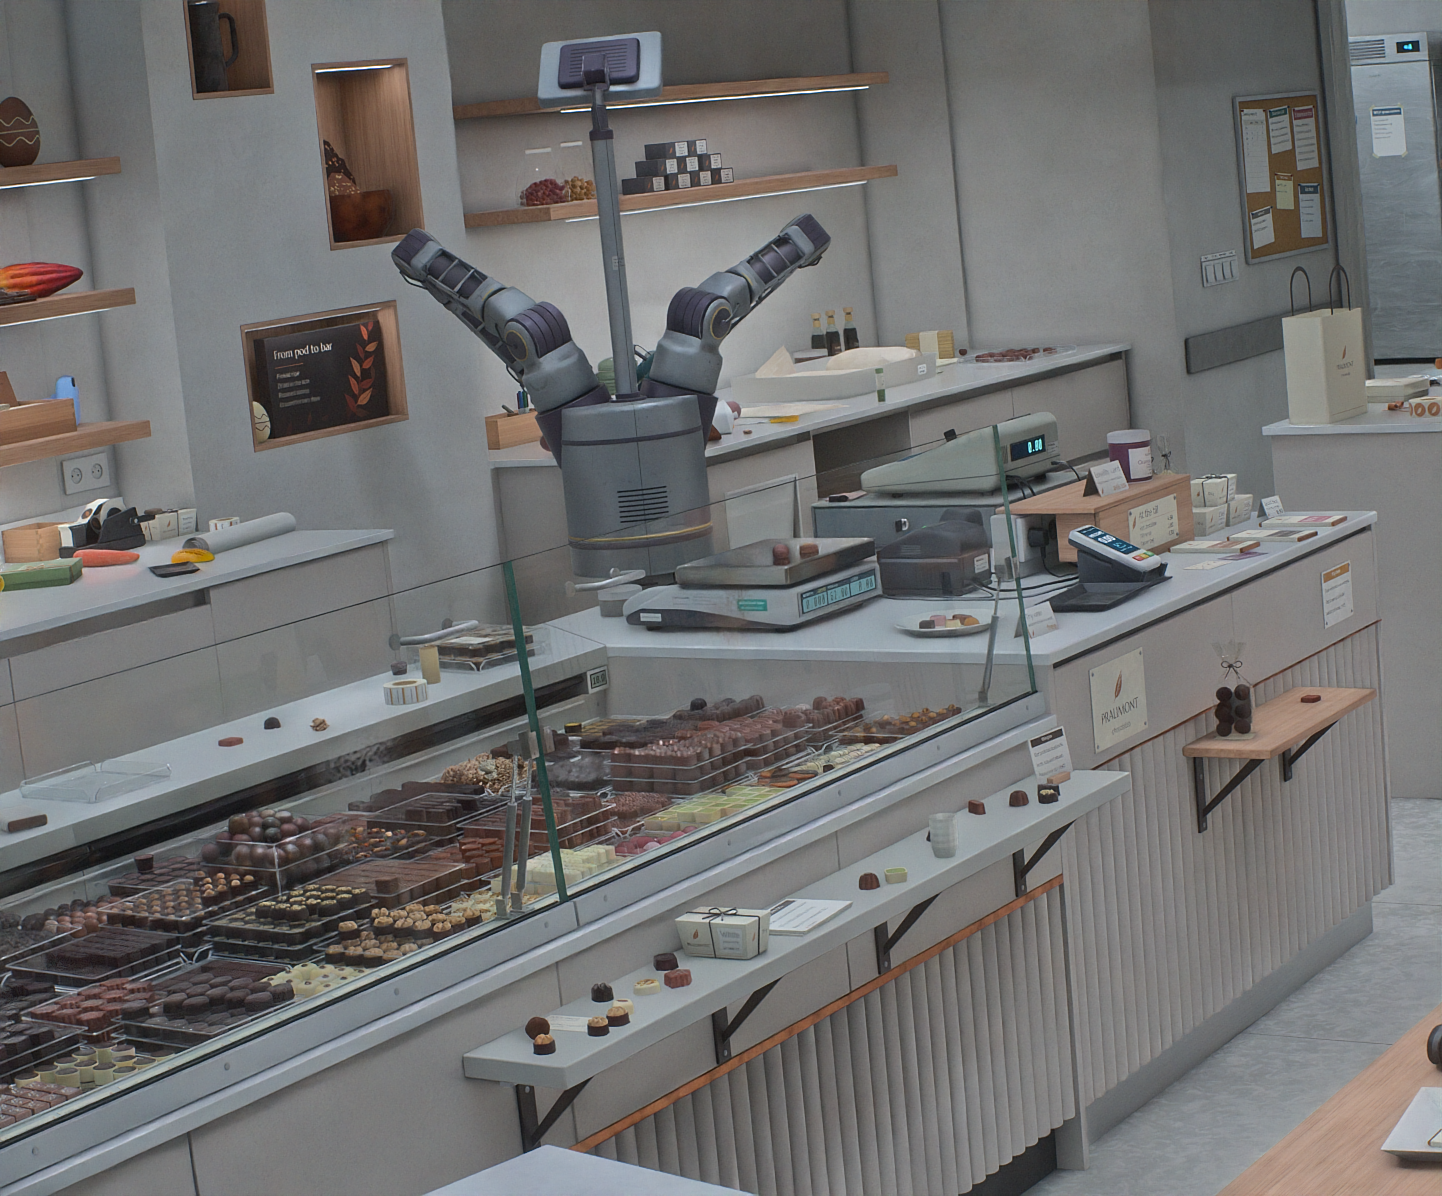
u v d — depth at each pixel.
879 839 4.337
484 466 8.152
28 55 7.074
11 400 6.922
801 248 7.465
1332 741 5.782
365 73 7.927
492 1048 3.547
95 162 6.808
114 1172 3.059
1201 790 5.244
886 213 10.463
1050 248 10.155
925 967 4.470
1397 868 6.562
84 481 7.245
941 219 10.346
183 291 7.171
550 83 7.125
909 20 10.267
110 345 7.281
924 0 10.220
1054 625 4.952
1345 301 11.137
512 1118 3.621
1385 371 17.516
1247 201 10.421
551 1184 2.600
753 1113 4.081
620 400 7.134
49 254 7.148
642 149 9.375
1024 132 10.126
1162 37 9.872
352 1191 3.374
